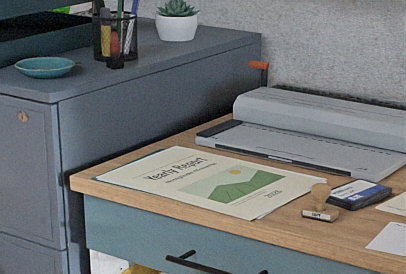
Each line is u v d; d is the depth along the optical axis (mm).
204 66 1825
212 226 1404
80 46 1811
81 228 1649
